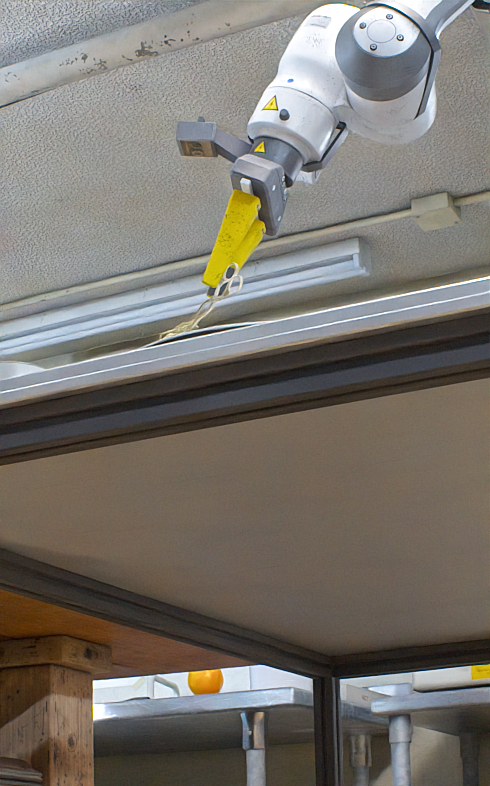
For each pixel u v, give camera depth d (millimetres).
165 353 1069
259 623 2021
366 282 4205
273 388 1028
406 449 1260
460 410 1162
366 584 1790
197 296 4112
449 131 3364
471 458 1290
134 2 2837
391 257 4042
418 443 1244
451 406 1152
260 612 1945
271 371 1033
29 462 1271
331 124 1593
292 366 1026
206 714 3310
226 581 1754
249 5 2701
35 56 3015
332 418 1175
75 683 2260
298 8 2680
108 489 1358
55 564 1649
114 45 2828
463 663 2204
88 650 2263
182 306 4135
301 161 1592
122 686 4307
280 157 1573
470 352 966
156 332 4540
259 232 1603
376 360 1005
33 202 3670
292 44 1606
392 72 1482
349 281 4196
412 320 981
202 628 1959
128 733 3659
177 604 1881
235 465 1294
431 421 1187
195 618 1930
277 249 3980
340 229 3822
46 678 2210
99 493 1371
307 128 1570
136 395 1079
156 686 4255
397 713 3273
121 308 4226
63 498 1385
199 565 1668
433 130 3359
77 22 2898
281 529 1517
